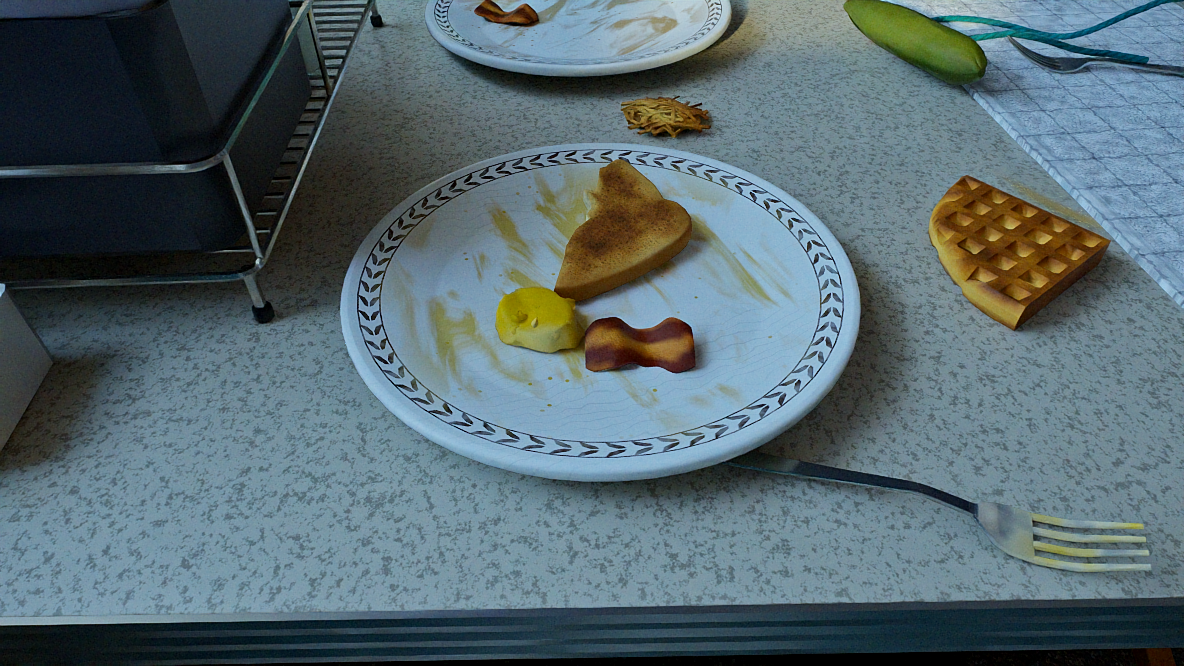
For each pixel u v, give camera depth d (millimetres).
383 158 520
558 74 569
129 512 318
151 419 354
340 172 507
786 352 359
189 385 369
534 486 326
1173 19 672
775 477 328
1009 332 392
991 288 393
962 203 447
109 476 331
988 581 293
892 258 437
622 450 312
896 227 459
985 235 433
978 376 370
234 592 292
